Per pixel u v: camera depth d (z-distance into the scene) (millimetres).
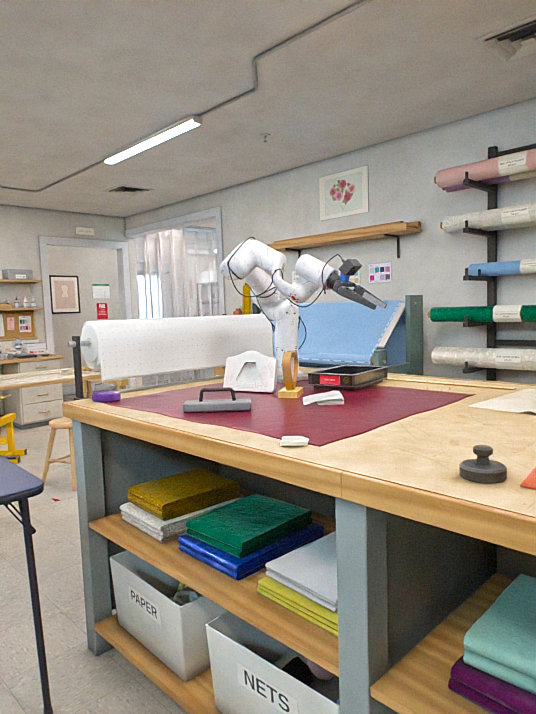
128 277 6898
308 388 1922
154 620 1609
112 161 4138
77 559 2574
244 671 1303
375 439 1165
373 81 2925
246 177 4966
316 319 4181
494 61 2729
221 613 1589
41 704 1622
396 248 4036
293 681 1183
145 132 3632
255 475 2028
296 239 4467
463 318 3324
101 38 2373
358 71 2794
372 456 1035
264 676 1252
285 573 1267
